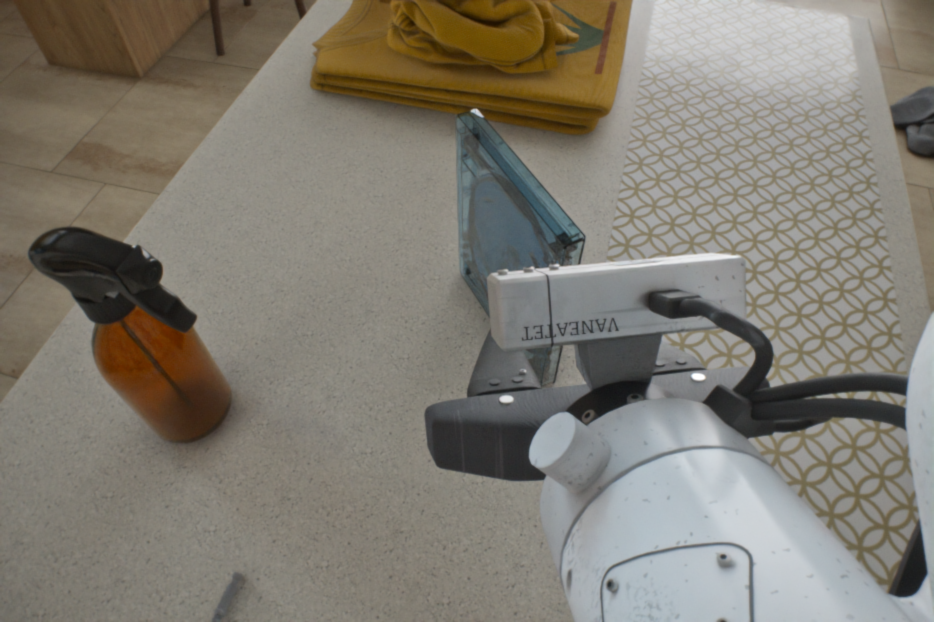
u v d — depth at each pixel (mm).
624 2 754
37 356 512
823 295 545
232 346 517
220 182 632
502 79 662
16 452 461
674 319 221
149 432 472
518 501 441
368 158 651
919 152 1783
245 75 2028
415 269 564
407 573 413
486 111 684
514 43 642
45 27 1955
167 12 2073
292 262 570
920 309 536
